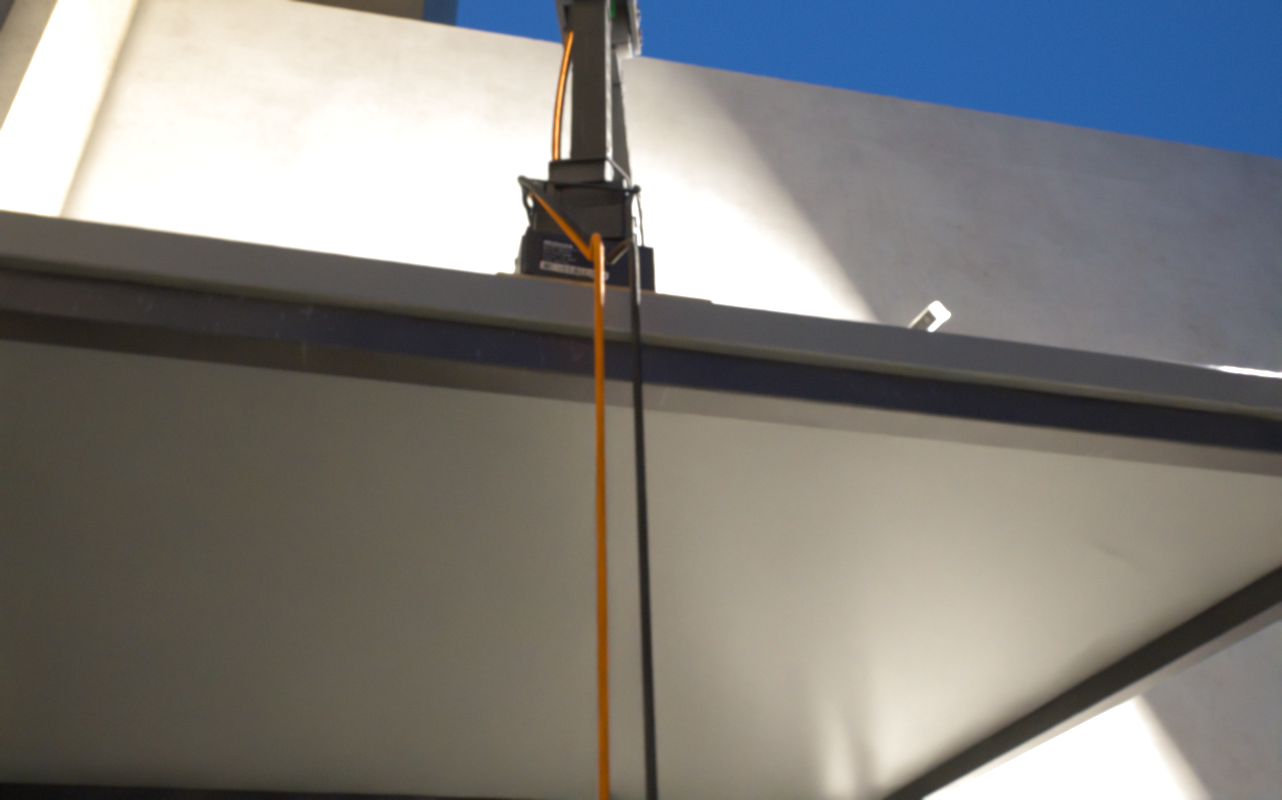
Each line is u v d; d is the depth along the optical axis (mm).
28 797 1494
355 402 729
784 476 830
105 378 698
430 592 995
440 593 997
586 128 921
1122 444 742
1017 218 2823
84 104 2265
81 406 724
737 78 2896
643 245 772
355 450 781
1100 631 1122
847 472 827
